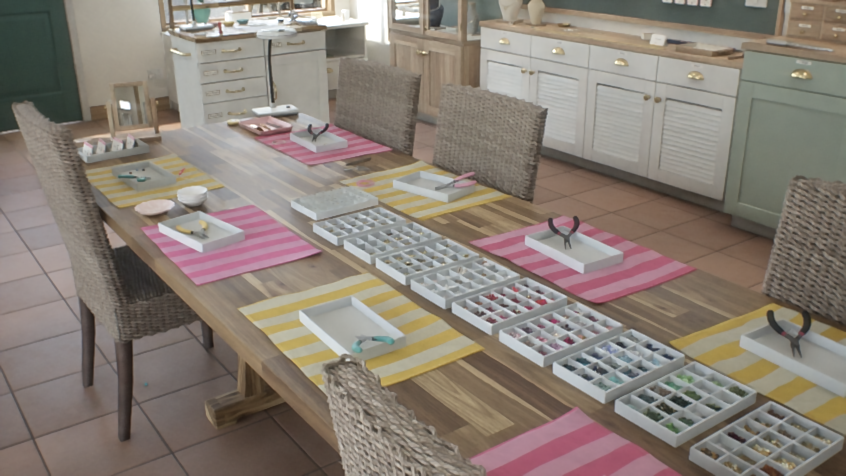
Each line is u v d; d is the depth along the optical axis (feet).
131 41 21.308
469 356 5.116
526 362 5.040
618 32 16.502
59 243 13.522
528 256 6.525
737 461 4.040
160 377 9.623
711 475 4.027
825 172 12.084
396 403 3.214
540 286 5.891
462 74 18.859
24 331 10.718
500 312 5.545
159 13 21.501
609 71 15.568
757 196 13.098
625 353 5.022
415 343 5.269
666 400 4.517
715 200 14.500
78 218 7.551
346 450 3.494
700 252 12.814
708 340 5.248
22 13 19.697
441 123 8.849
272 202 7.821
